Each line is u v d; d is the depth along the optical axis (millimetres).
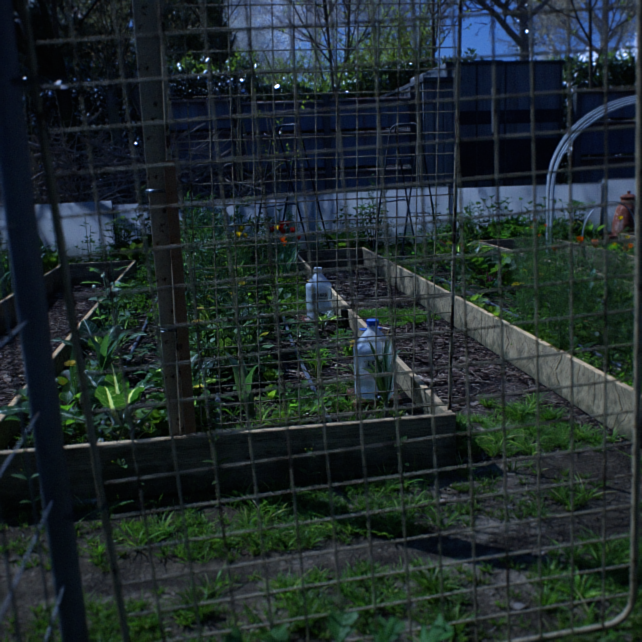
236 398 3109
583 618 1678
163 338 2399
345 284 6493
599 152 10927
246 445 2428
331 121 10261
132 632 1697
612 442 2733
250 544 2057
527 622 1691
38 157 9156
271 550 2059
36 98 1101
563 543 2032
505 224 8163
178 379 2406
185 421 2386
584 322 3790
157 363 3443
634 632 1625
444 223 8649
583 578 1840
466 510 2215
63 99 9152
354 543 2081
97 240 8112
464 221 8319
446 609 1746
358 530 2114
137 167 1150
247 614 1751
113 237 8130
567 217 8854
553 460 2584
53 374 1166
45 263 7410
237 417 2880
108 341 3585
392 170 10501
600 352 3501
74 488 2374
